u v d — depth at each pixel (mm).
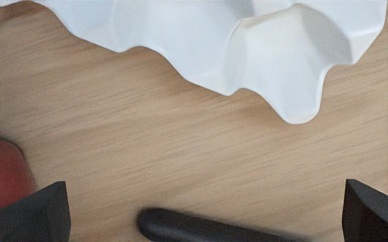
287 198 394
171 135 356
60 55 320
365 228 115
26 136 347
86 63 324
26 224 109
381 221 107
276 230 409
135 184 374
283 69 321
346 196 131
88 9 275
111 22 273
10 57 317
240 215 398
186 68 294
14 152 329
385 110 361
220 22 298
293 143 368
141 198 381
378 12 288
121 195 378
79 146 354
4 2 263
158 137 356
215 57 293
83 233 393
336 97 353
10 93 330
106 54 322
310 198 396
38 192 125
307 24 313
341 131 367
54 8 277
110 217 388
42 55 319
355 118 363
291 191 391
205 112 349
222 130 358
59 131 347
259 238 392
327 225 412
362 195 120
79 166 362
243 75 313
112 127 349
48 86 330
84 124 346
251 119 355
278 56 324
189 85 338
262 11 276
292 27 318
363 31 287
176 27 303
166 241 377
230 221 400
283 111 312
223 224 392
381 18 287
